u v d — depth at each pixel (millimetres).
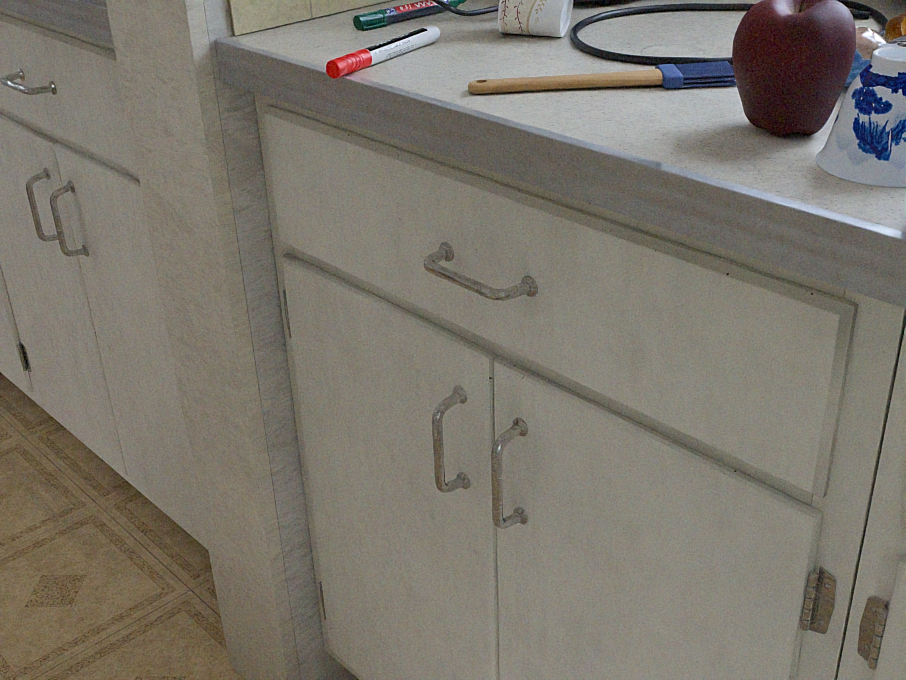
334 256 1051
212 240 1122
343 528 1246
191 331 1242
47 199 1560
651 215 707
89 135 1371
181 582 1716
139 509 1884
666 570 859
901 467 678
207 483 1373
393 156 928
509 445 952
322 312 1106
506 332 898
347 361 1104
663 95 827
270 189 1117
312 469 1250
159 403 1526
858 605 743
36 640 1615
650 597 885
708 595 833
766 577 781
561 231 808
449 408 969
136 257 1401
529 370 911
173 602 1677
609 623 939
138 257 1396
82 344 1673
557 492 926
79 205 1479
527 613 1028
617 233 770
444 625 1154
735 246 667
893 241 588
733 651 835
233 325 1158
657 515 843
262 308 1177
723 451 768
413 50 970
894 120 643
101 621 1646
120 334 1540
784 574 767
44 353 1828
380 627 1268
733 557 798
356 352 1085
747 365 723
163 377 1480
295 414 1258
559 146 746
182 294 1224
